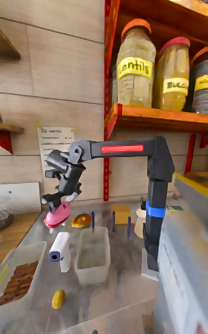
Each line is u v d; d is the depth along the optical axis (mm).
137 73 377
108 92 620
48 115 592
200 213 104
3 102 536
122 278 342
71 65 575
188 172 881
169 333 171
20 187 607
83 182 711
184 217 195
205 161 939
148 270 357
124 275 350
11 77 525
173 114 425
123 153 297
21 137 581
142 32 407
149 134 762
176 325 151
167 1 347
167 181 297
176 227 184
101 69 613
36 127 589
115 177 760
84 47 574
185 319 131
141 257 408
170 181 291
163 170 274
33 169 624
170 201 862
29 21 504
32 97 560
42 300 290
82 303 286
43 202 296
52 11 517
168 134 799
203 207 100
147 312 274
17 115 559
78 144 306
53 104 588
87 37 569
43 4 505
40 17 510
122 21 416
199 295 112
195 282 120
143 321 258
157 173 278
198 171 941
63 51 556
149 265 363
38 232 509
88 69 597
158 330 218
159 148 266
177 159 862
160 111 409
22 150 594
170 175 274
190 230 167
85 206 730
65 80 581
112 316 266
